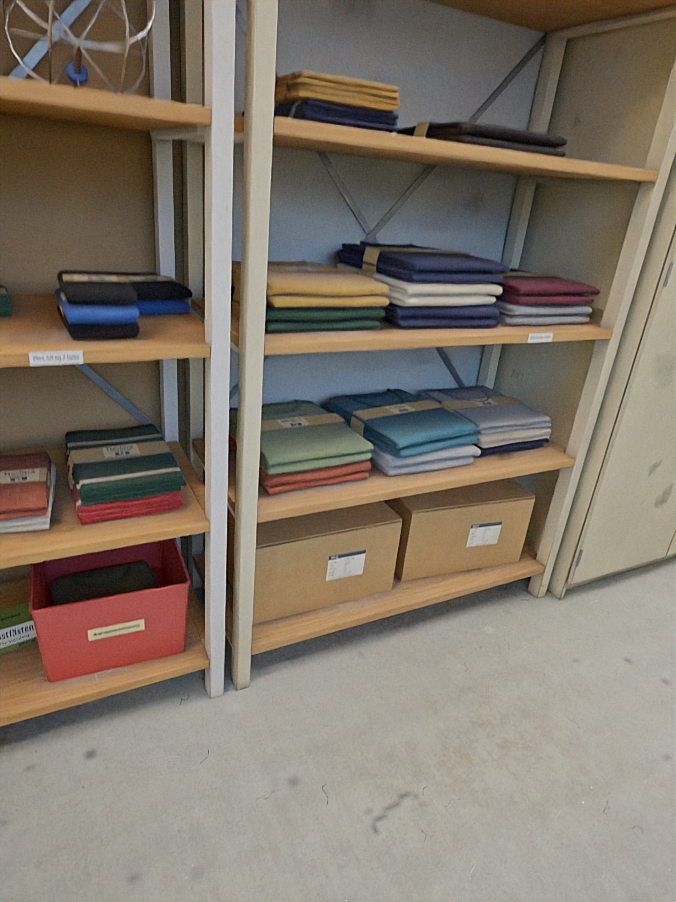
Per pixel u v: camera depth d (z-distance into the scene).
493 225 1.745
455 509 1.607
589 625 1.736
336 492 1.335
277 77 1.060
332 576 1.487
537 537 1.884
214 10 0.832
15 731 1.254
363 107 1.048
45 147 1.184
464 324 1.327
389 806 1.176
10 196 1.191
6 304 1.064
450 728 1.359
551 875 1.084
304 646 1.555
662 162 1.329
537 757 1.310
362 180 1.508
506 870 1.085
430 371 1.862
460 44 1.480
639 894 1.069
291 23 1.292
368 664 1.517
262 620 1.445
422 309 1.273
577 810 1.204
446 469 1.498
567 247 1.657
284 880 1.036
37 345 0.937
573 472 1.649
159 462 1.221
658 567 2.053
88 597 1.401
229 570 1.562
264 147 0.935
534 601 1.817
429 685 1.471
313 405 1.563
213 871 1.039
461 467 1.516
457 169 1.617
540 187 1.717
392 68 1.428
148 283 1.204
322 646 1.561
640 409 1.585
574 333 1.427
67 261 1.283
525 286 1.382
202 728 1.301
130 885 1.008
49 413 1.394
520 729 1.374
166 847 1.069
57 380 1.373
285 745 1.280
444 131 1.205
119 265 1.333
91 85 1.177
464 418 1.605
